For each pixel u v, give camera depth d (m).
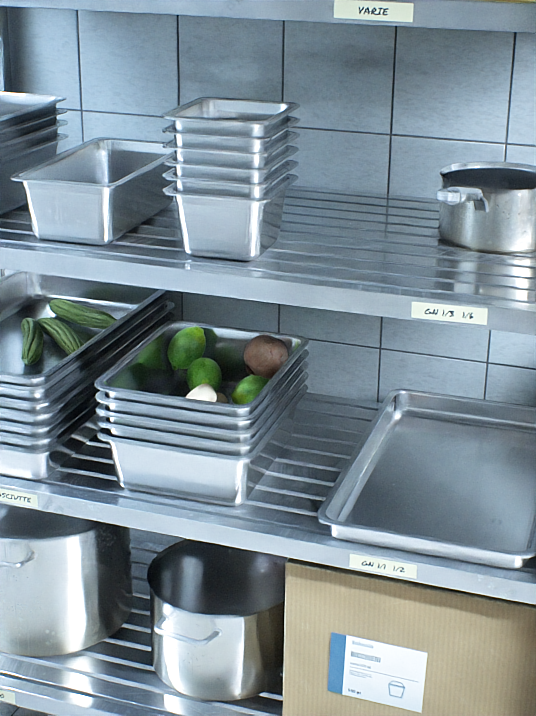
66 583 2.122
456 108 2.044
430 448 2.079
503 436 2.128
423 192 2.114
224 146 1.660
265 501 1.897
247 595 2.271
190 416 1.822
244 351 1.984
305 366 2.045
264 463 1.940
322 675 1.892
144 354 2.005
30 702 2.084
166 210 2.006
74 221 1.779
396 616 1.811
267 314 2.296
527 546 1.770
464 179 1.903
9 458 1.938
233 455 1.826
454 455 2.055
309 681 1.905
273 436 1.959
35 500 1.925
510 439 2.117
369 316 2.229
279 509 1.887
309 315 2.268
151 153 2.019
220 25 2.131
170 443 1.852
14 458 1.935
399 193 2.129
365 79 2.079
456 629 1.787
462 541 1.788
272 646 2.053
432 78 2.041
